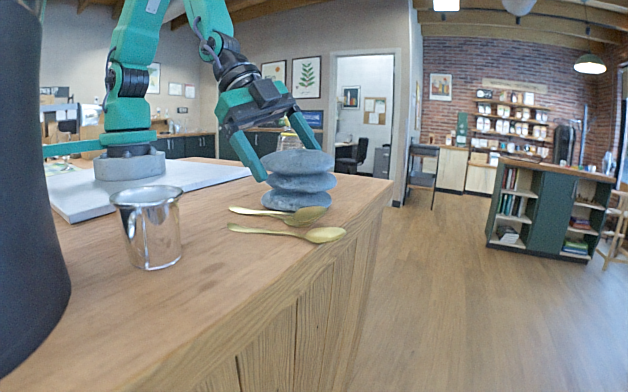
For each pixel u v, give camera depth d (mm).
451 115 4427
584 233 1696
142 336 130
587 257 1521
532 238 1837
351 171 5385
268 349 250
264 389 257
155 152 545
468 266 1857
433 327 1241
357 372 1000
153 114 4326
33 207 116
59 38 2599
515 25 2740
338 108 5669
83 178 501
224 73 357
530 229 1855
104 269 194
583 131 2145
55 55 2629
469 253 2077
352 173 5460
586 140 2989
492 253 2036
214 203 402
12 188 96
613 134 2294
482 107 3907
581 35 2139
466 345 1065
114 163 467
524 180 2032
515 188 1974
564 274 1501
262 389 253
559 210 1656
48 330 110
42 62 2494
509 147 3781
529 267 1711
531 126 3600
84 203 324
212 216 344
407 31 2881
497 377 822
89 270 189
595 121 2809
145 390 104
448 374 913
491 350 991
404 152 3269
